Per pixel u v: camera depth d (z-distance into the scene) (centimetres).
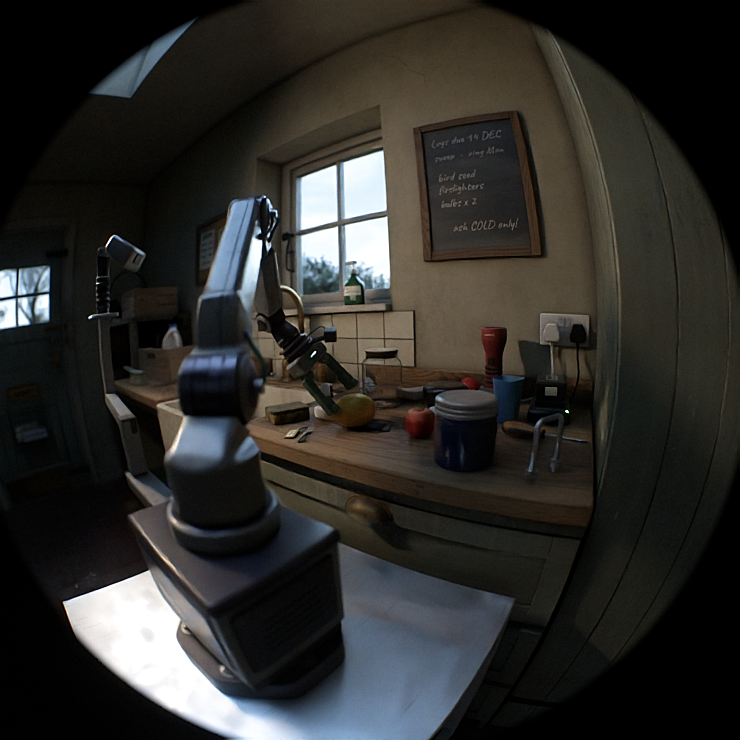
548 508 39.7
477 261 94.6
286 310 137.1
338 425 78.5
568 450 54.5
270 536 30.5
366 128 121.3
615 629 35.1
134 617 34.6
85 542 134.8
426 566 55.8
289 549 29.2
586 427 64.7
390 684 29.0
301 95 120.6
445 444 52.2
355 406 73.2
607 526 37.7
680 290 28.7
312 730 21.4
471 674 28.9
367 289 140.0
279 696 25.7
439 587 47.7
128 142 146.2
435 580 49.6
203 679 26.8
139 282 234.2
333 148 135.8
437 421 54.0
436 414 54.0
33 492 155.7
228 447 29.1
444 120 90.0
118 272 216.9
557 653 41.9
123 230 213.6
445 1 66.8
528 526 43.5
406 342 111.5
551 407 72.1
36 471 160.9
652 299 31.5
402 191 104.0
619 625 34.8
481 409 49.6
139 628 32.7
